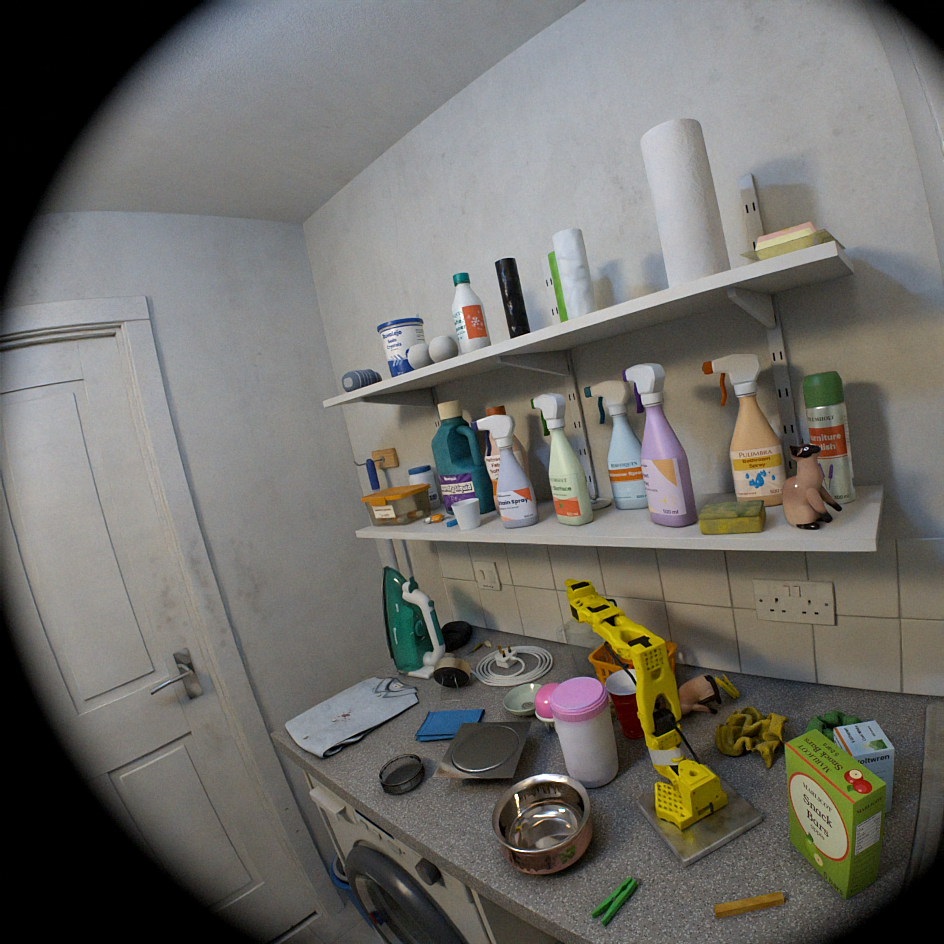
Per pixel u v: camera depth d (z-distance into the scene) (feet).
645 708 2.332
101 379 3.935
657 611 3.605
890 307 2.364
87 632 3.665
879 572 2.639
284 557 4.966
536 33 3.163
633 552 3.622
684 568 3.395
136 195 3.781
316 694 5.057
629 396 3.107
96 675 3.663
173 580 4.278
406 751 3.192
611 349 3.393
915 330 2.317
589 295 2.666
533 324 3.746
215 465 4.520
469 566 4.816
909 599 2.563
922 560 2.488
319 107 3.440
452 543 4.900
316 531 5.266
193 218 4.458
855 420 2.583
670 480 2.547
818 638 2.924
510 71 3.370
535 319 3.725
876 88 2.140
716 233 2.154
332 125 3.716
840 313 2.515
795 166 2.473
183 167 3.644
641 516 2.945
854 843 1.543
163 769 3.952
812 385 2.345
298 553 5.087
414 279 4.439
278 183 4.380
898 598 2.601
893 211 2.251
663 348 3.166
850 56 2.163
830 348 2.584
